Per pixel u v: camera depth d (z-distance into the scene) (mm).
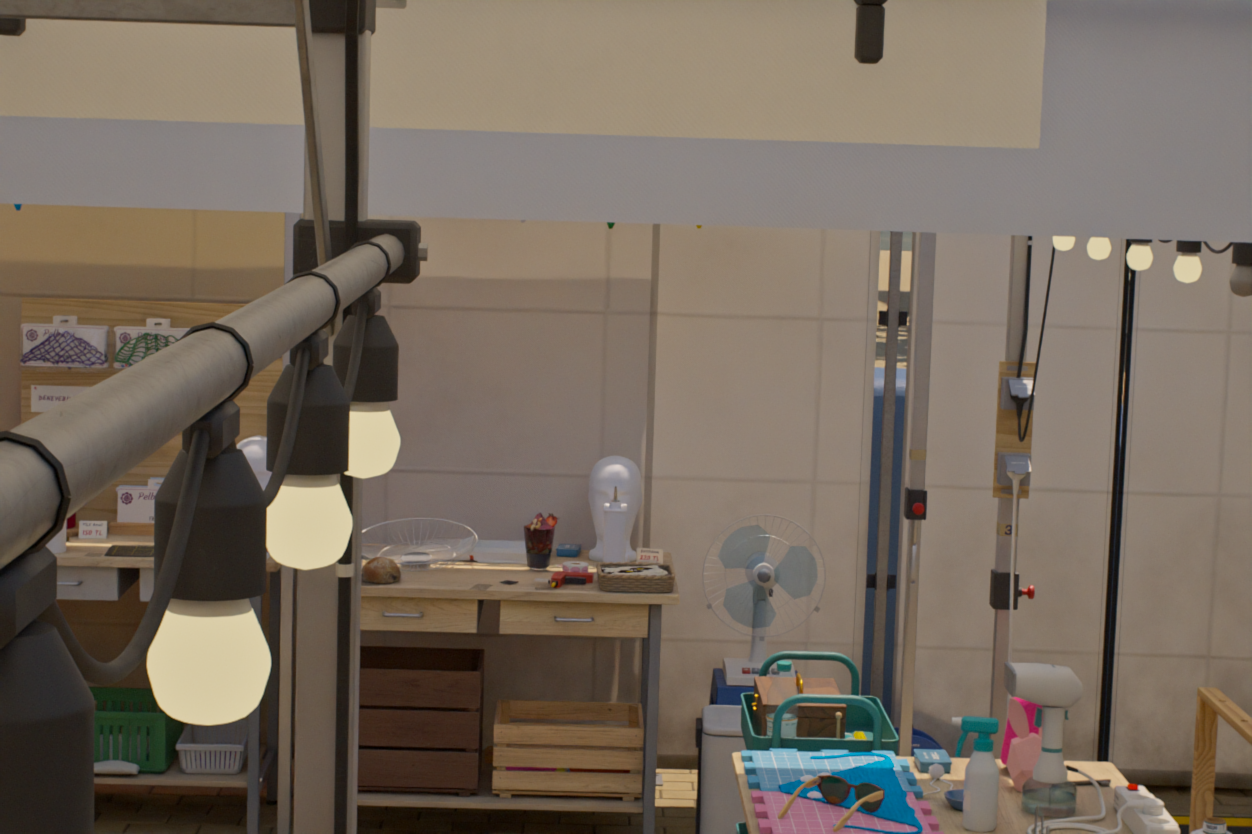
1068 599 7355
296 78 2120
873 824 4422
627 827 7155
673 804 7416
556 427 7291
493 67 2117
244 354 889
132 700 7147
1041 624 7366
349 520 1217
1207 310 7247
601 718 7023
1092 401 7285
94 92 2111
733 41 2115
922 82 2124
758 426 7305
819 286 7259
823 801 4548
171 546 817
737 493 7327
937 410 7296
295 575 7335
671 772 7783
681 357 7275
